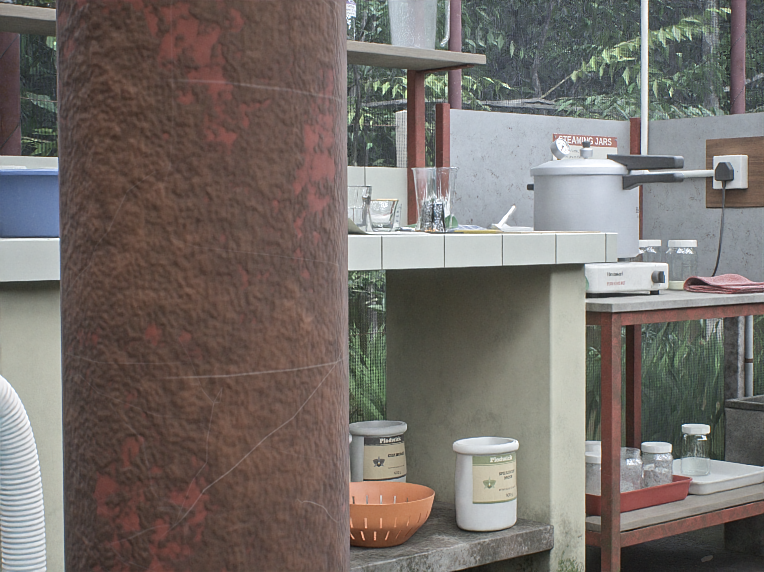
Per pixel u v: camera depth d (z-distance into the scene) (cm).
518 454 294.0
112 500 18.7
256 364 18.6
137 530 18.6
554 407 287.2
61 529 214.4
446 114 335.2
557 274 286.7
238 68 18.3
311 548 19.3
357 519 262.2
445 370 310.2
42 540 88.1
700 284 345.5
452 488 309.7
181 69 18.2
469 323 304.0
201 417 18.4
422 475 317.1
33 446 87.3
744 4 424.4
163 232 18.3
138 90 18.3
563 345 288.5
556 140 336.2
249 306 18.5
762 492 337.4
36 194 214.6
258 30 18.5
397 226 299.3
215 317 18.4
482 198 347.3
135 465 18.6
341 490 20.1
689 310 314.4
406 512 263.3
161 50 18.2
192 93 18.3
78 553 19.3
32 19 242.3
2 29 254.3
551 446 287.2
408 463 320.6
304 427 19.1
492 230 273.7
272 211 18.6
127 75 18.4
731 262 363.4
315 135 19.2
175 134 18.3
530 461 291.5
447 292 308.9
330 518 19.6
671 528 312.4
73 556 19.4
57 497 213.8
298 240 18.9
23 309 209.2
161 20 18.2
